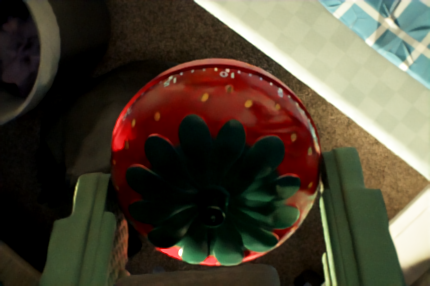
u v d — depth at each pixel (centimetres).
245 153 21.6
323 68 48.1
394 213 139.9
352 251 20.1
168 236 22.9
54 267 21.1
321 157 24.6
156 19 144.9
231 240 22.9
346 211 21.4
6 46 138.9
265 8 48.3
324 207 21.9
